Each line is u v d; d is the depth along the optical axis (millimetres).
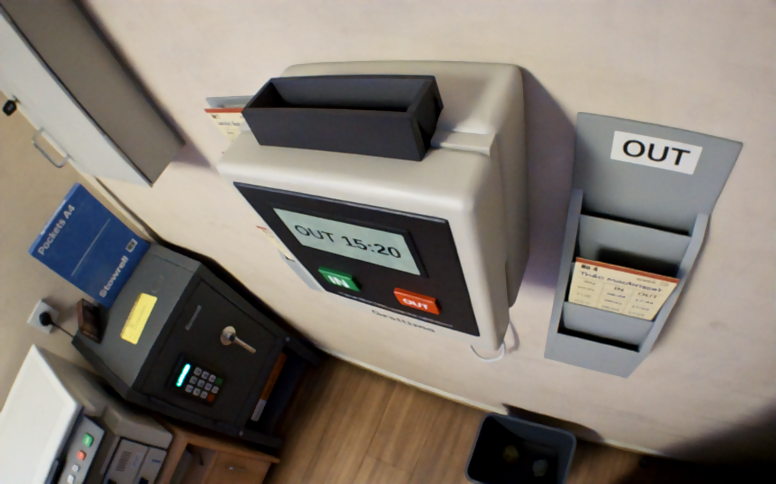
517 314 553
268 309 1354
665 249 288
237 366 1197
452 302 287
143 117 436
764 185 211
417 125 194
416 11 227
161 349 925
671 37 171
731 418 590
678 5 155
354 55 277
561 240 369
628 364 406
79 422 693
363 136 209
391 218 219
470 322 308
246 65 327
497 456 1269
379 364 1374
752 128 186
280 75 295
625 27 181
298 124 222
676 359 477
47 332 916
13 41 274
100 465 750
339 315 976
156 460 896
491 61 239
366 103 226
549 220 351
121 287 1035
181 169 598
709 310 355
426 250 234
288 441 1477
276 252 752
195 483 1063
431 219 204
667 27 168
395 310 357
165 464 929
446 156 205
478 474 1145
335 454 1409
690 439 810
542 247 392
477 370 915
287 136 236
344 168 220
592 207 307
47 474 604
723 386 489
